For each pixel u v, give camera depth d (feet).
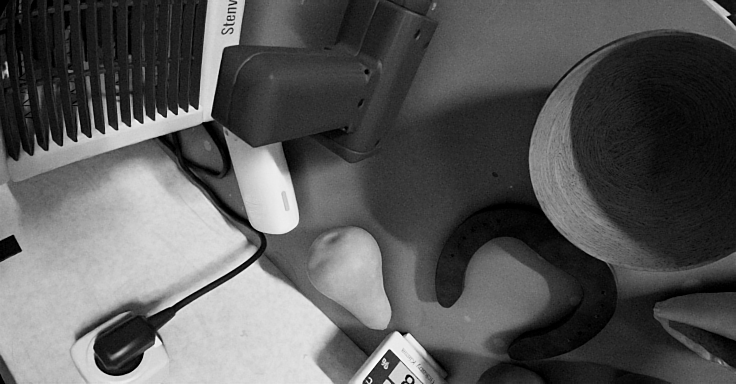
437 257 1.020
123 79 0.804
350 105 0.663
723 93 0.500
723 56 0.440
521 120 0.761
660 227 0.616
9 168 0.667
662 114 0.598
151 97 0.894
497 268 0.932
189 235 1.402
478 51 0.752
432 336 1.154
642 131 0.626
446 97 0.827
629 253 0.609
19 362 0.840
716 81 0.497
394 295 1.172
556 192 0.663
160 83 0.903
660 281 0.727
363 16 0.668
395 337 1.178
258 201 1.116
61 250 1.122
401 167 0.966
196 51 0.937
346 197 1.114
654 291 0.741
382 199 1.043
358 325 1.335
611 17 0.604
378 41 0.669
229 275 1.147
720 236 0.524
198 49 0.932
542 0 0.652
